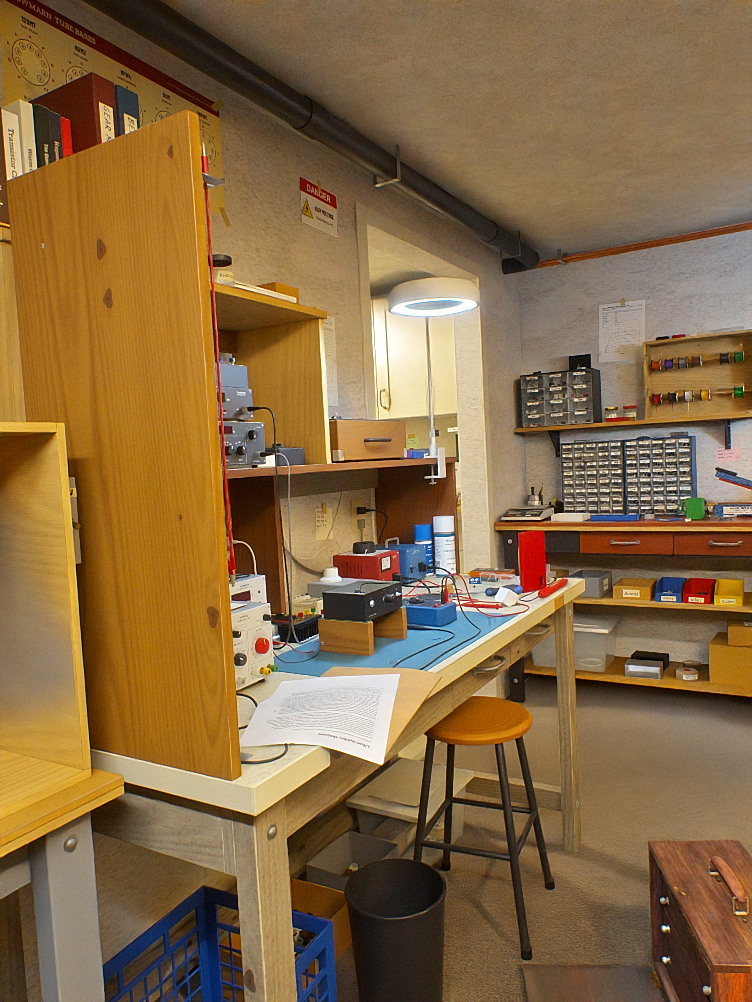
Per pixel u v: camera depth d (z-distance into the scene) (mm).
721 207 3034
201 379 869
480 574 2247
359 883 1634
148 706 962
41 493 923
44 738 960
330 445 1803
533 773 2699
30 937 1392
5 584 977
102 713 1010
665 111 2132
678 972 1511
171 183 869
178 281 875
